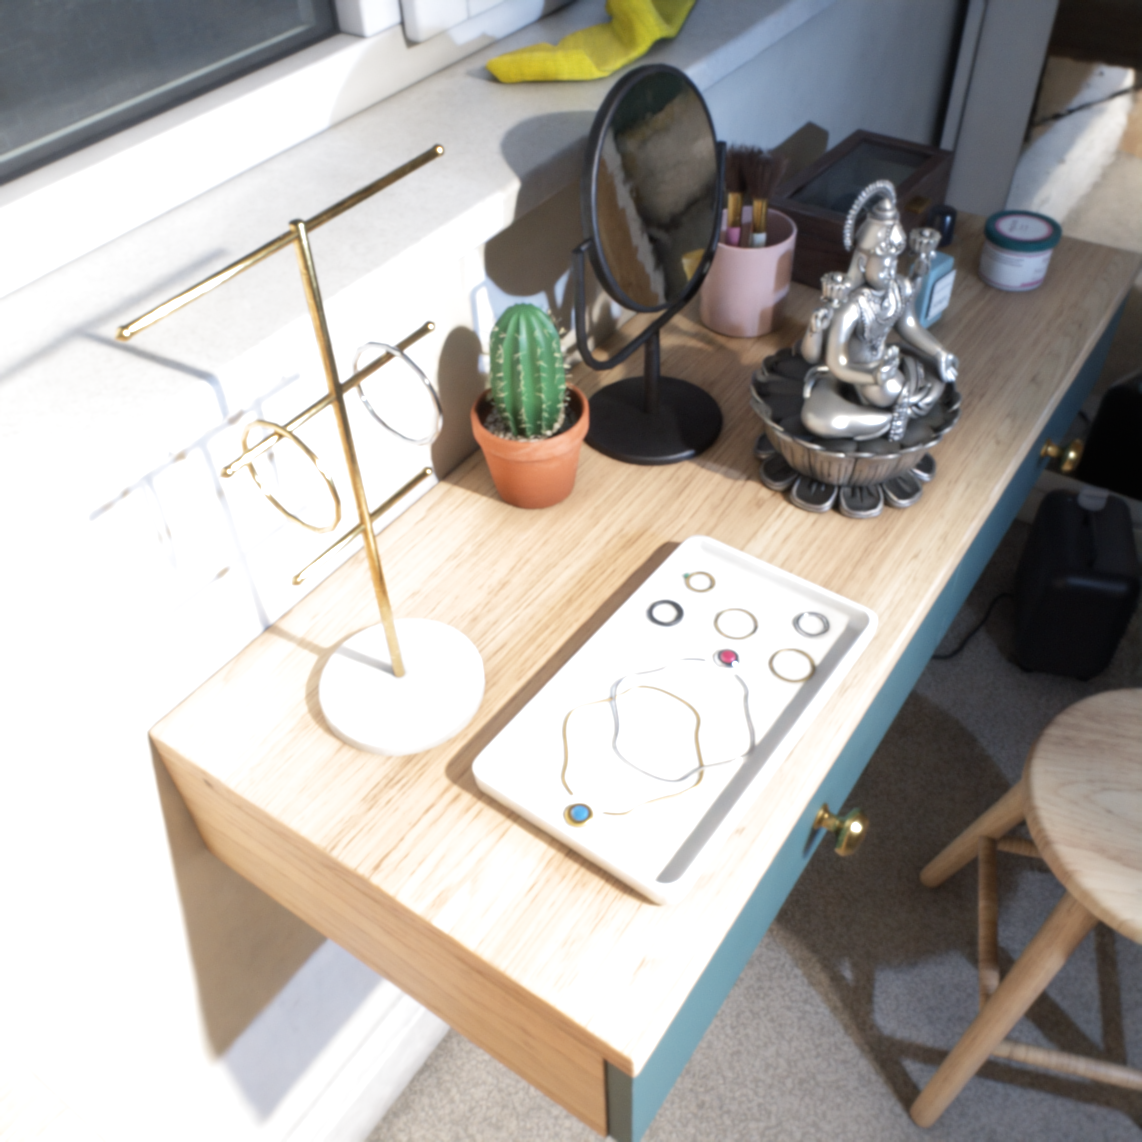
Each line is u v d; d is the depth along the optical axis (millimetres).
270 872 748
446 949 619
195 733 710
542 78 894
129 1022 821
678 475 875
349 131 847
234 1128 1017
